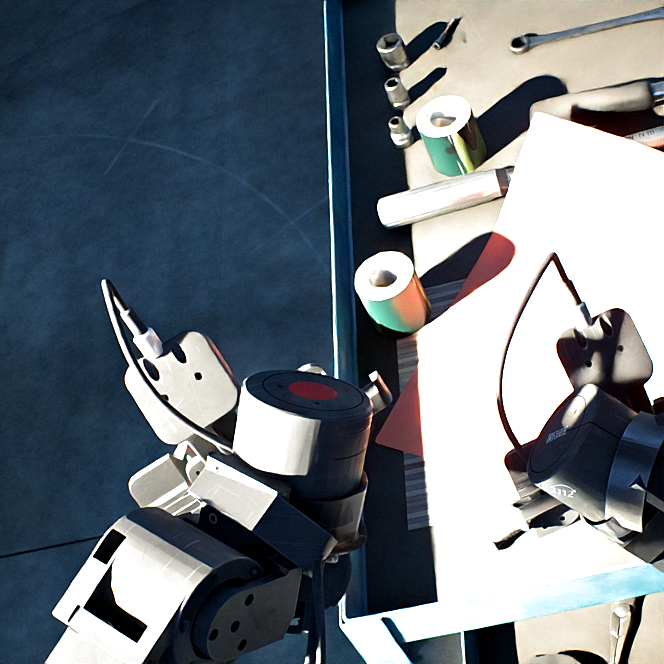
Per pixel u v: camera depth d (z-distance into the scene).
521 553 1.089
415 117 1.393
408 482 1.158
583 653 1.402
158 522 0.711
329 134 1.356
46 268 2.696
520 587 1.027
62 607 0.698
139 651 0.669
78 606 0.696
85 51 3.045
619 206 1.247
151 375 0.786
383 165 1.370
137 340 0.780
